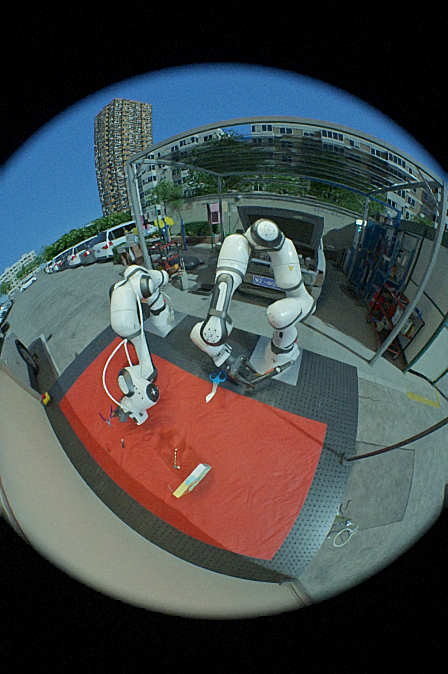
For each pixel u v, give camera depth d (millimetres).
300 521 297
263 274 2278
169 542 249
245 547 240
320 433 569
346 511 529
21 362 1117
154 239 4588
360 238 2292
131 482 438
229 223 5220
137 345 613
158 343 1013
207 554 215
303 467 476
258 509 373
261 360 867
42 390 1435
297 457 513
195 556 203
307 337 2026
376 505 416
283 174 2104
